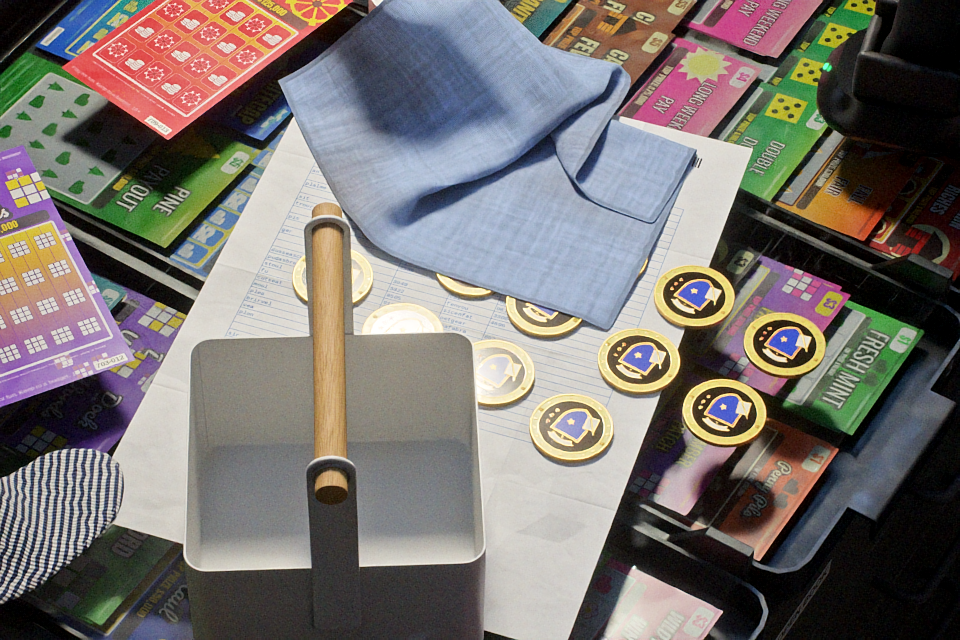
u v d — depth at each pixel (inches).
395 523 64.12
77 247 71.53
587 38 76.85
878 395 69.06
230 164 73.38
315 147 71.92
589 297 68.57
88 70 73.65
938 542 83.13
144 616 64.30
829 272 71.82
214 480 64.83
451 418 65.17
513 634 62.33
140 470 65.14
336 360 57.40
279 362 63.27
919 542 80.40
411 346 63.06
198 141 74.07
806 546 66.65
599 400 66.71
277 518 64.16
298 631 60.35
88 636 64.03
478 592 59.78
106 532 65.74
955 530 84.79
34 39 77.37
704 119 74.85
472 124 71.57
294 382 63.85
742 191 72.69
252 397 64.20
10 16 77.31
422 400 64.60
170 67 73.77
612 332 68.09
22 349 67.42
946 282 69.88
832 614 73.92
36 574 62.99
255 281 68.98
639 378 66.99
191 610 60.04
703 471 67.26
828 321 70.38
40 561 63.17
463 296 68.73
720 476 67.56
